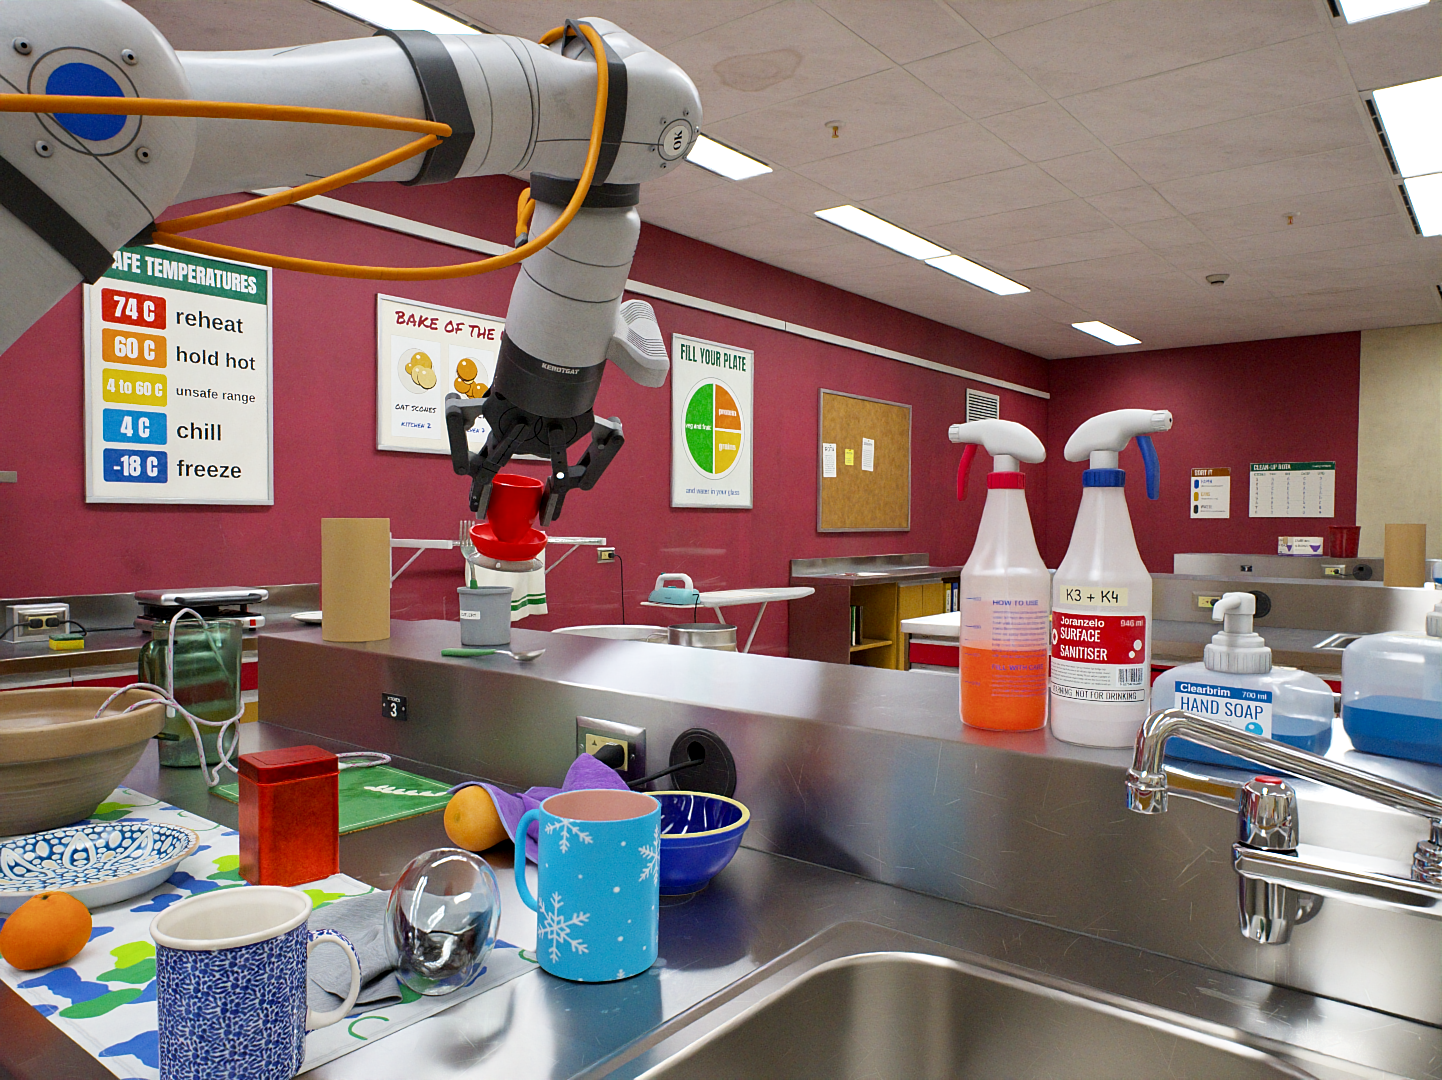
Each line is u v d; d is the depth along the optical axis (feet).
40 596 10.017
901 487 23.635
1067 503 30.500
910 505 24.104
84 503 10.303
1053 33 10.149
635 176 1.979
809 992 2.530
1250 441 27.380
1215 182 14.582
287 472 11.981
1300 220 16.403
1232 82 11.256
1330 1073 2.101
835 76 11.165
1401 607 10.275
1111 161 13.756
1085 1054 2.399
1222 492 27.820
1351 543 18.625
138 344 10.632
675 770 3.620
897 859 3.163
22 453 9.869
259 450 11.672
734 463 18.661
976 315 24.189
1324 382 26.278
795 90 11.537
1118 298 22.241
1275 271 19.754
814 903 3.024
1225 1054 2.214
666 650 5.077
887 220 16.653
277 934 1.951
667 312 17.175
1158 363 28.808
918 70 11.005
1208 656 2.786
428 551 13.547
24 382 9.868
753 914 2.938
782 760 3.429
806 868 3.327
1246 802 2.318
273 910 2.155
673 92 1.896
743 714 3.529
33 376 9.926
